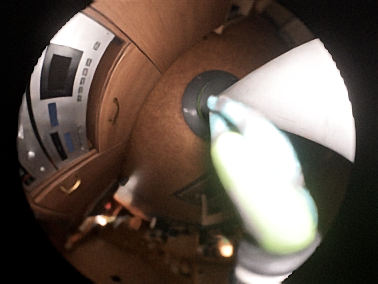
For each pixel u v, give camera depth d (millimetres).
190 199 946
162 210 1375
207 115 370
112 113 203
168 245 1392
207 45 268
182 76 402
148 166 747
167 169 728
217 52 287
